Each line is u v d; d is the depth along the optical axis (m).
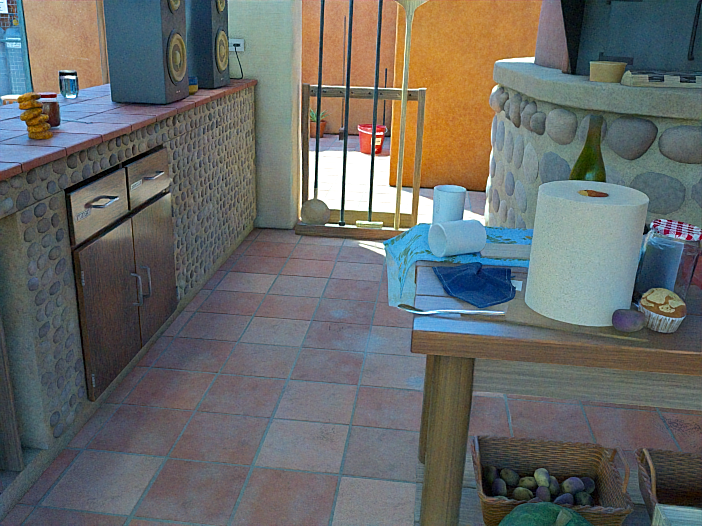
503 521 1.406
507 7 5.256
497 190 3.858
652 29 2.945
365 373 2.783
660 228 1.156
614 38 3.044
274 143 4.391
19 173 1.834
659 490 1.716
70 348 2.206
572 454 1.736
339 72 8.007
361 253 4.177
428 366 1.720
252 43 4.205
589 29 3.129
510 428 2.443
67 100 3.073
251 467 2.194
